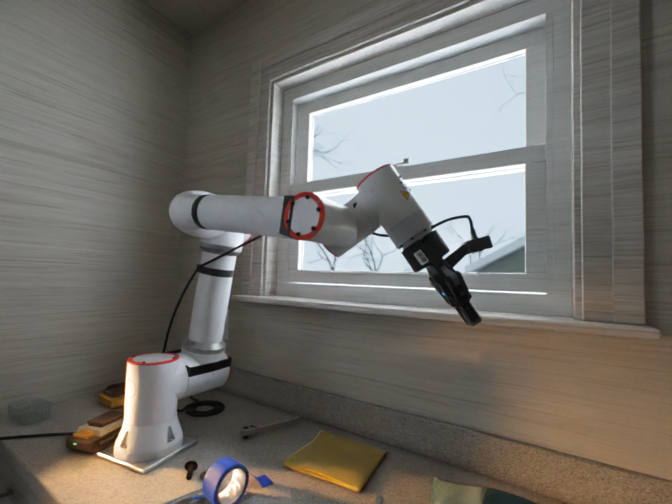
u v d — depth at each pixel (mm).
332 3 1085
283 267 1202
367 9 1009
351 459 775
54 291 1086
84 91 1160
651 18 650
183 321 1423
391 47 999
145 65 1339
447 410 812
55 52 1092
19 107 1016
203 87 1448
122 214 1264
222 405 1084
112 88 1235
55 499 626
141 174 1325
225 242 865
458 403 799
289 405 1056
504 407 745
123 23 1269
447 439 789
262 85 1227
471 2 840
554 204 762
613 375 647
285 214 566
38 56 1056
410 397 865
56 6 1096
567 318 704
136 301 1307
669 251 615
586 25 697
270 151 1198
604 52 677
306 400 1021
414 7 913
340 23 1039
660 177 628
